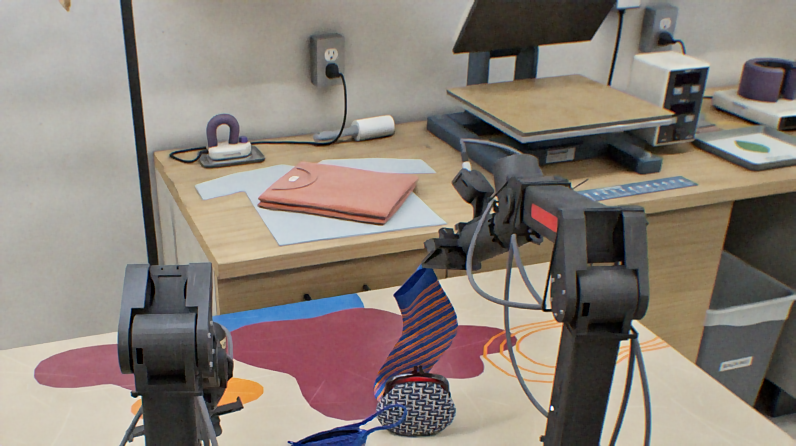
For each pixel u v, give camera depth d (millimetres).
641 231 943
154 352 870
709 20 2662
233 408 1315
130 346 879
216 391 1197
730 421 1445
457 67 2488
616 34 2590
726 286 2668
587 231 959
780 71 2412
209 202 2032
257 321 1745
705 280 2222
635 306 944
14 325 2449
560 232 952
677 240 2133
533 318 1740
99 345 1676
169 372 886
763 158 2209
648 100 2211
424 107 2514
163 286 933
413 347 1480
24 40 2121
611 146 2221
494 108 2139
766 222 2574
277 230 1889
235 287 1833
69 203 2336
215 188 2097
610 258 969
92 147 2287
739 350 2475
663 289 2193
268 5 2254
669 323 2254
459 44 2197
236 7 2232
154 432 906
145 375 878
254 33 2276
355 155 2287
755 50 2762
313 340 1681
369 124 2361
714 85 2776
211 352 912
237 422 1462
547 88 2280
